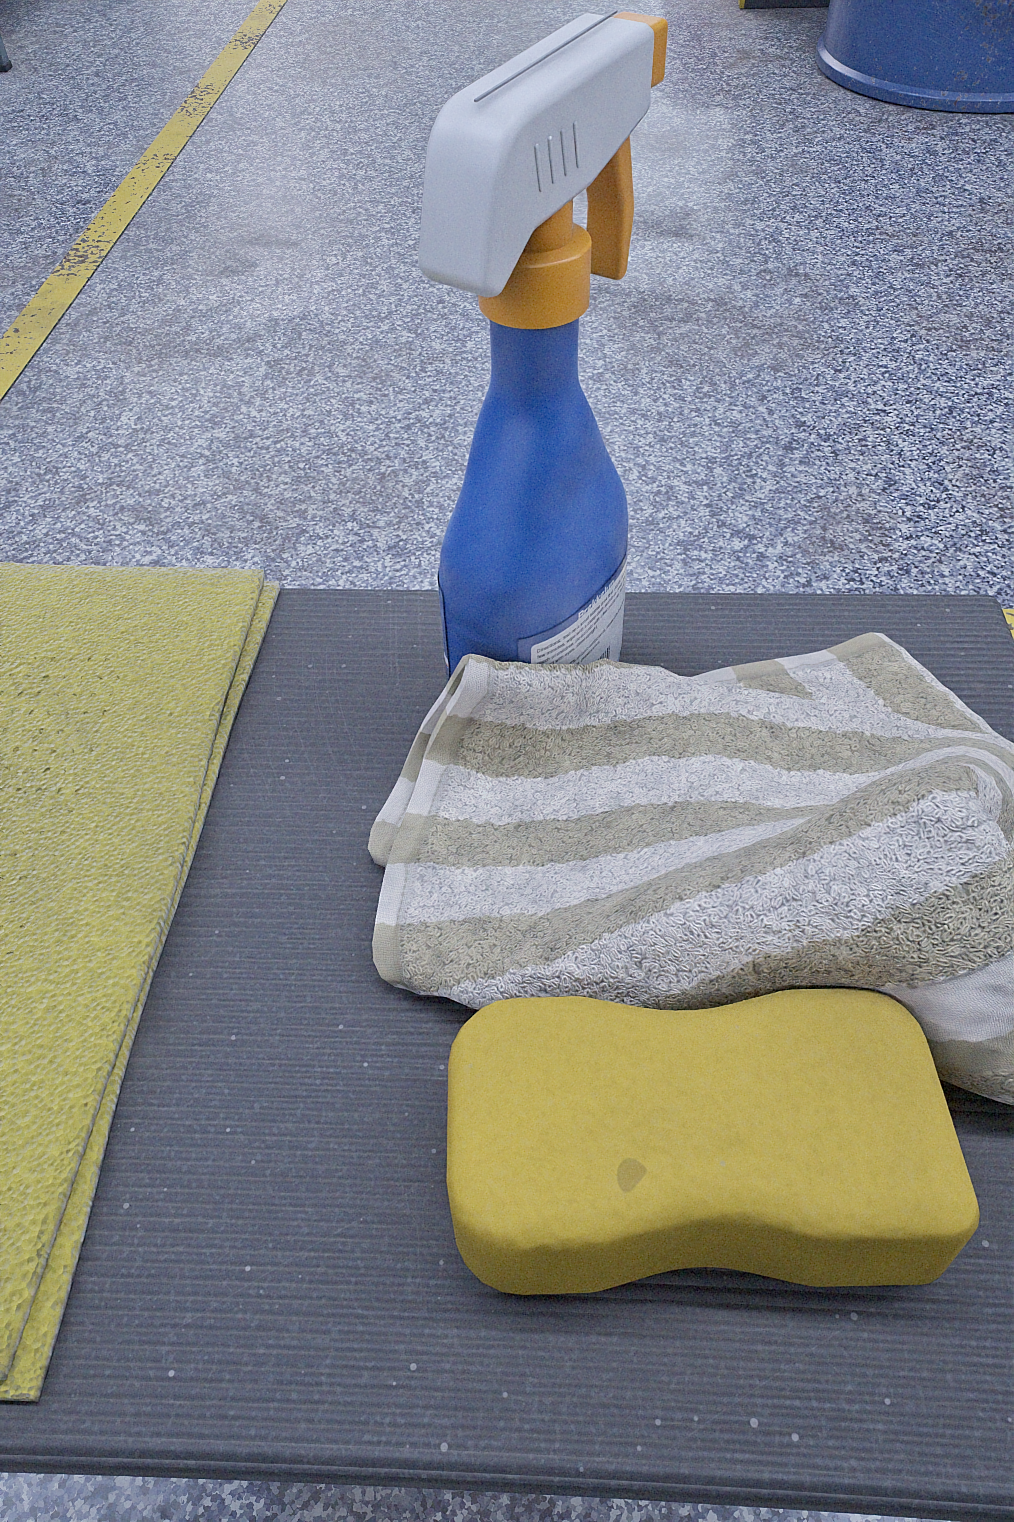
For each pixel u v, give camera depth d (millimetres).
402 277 1637
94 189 1874
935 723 416
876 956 297
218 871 396
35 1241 301
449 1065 300
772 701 405
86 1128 322
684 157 1910
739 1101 283
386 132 2023
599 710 410
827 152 1905
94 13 2532
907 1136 276
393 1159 324
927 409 1360
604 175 333
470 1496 623
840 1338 290
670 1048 293
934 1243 268
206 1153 327
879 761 388
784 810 364
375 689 456
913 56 1985
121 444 1352
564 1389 284
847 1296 297
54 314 1579
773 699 406
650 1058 291
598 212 345
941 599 485
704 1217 270
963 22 1917
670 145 1948
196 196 1849
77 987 353
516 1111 283
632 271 1631
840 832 303
